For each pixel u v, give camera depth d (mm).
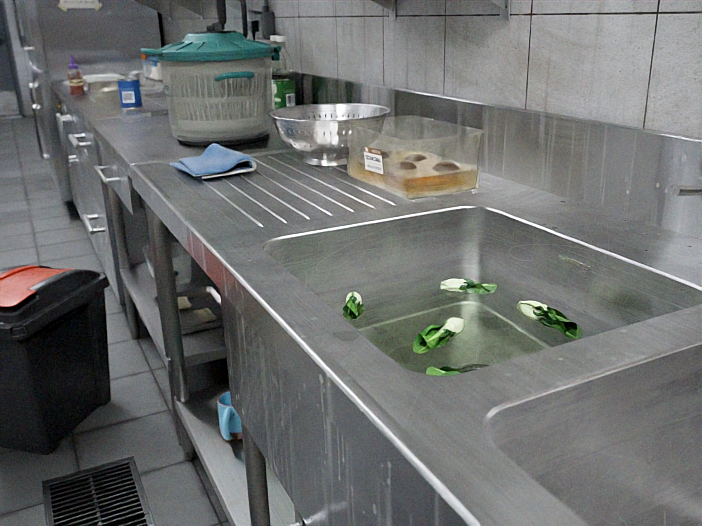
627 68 1153
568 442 688
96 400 2256
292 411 907
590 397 685
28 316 1887
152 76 3944
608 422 708
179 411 1895
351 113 1807
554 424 672
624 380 702
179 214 1265
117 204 2553
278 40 2259
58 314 1972
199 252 1151
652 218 1131
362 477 723
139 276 2569
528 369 694
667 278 926
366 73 1984
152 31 4216
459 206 1270
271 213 1281
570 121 1259
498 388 661
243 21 2319
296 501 967
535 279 1170
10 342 1868
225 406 1695
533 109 1377
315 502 887
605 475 730
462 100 1548
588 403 686
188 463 1977
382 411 627
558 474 695
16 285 1963
